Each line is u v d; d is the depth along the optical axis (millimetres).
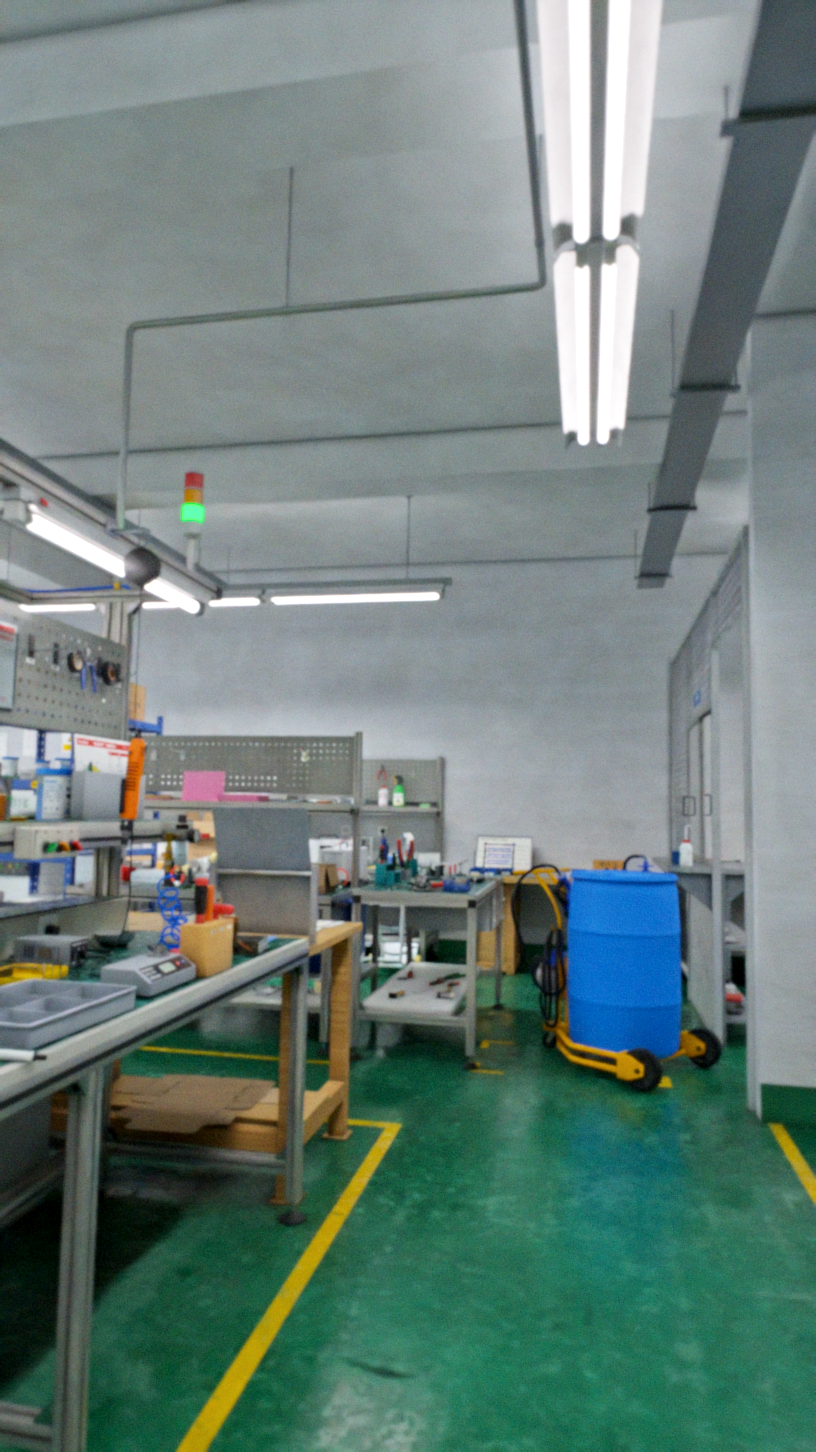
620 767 7294
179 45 2422
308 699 7883
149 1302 2180
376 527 6815
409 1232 2571
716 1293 2275
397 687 7729
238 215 3261
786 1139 3380
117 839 2359
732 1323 2142
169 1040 4630
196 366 4384
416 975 5218
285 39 2358
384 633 7794
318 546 7337
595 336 2789
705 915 5208
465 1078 4074
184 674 8142
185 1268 2344
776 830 3647
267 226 3319
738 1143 3329
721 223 2713
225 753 5216
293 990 2674
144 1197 2765
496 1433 1745
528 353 4195
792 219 3221
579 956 4254
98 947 2468
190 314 3923
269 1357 1971
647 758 7257
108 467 5487
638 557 7410
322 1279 2304
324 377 4469
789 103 2253
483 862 7224
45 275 3656
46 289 3755
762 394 3808
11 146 2594
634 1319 2150
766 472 3777
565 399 3144
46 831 1961
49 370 4455
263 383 4545
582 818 7320
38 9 2433
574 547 7219
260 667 8000
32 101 2502
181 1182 2881
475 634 7631
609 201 2118
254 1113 2894
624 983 4107
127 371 2958
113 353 4275
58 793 2263
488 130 2496
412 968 5449
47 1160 2601
